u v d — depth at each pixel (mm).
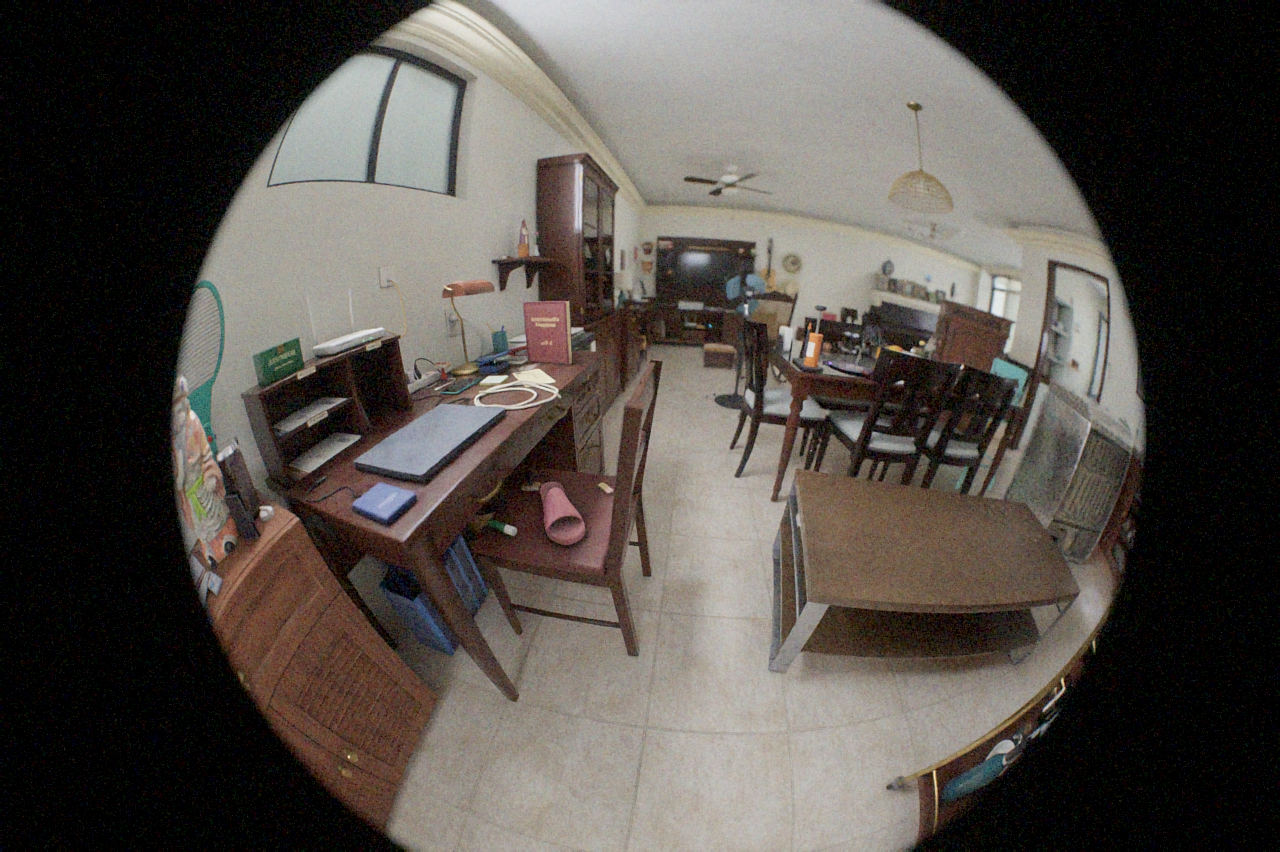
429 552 479
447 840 266
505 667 866
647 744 690
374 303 801
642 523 1137
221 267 189
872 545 830
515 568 810
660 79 1334
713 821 470
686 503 1707
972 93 460
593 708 782
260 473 444
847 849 275
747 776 589
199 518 145
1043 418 1215
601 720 749
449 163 1009
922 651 726
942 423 1599
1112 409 882
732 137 2167
